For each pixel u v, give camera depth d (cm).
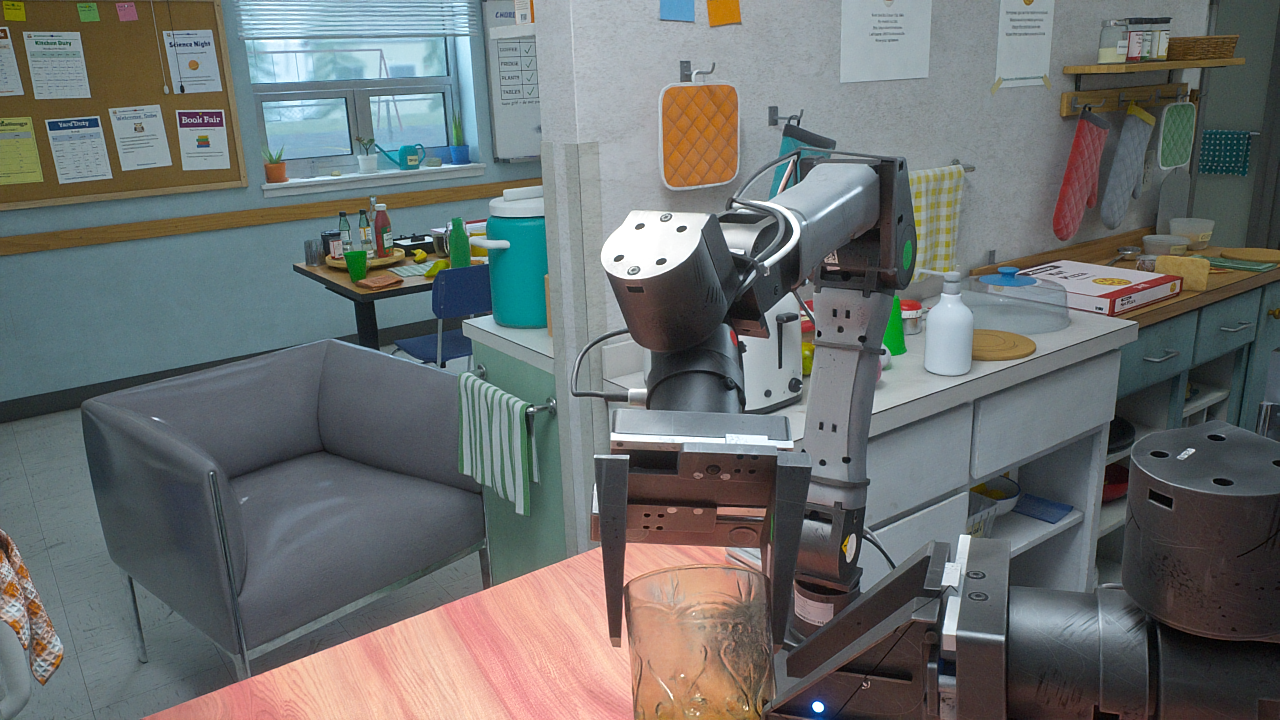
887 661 42.0
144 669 247.6
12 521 336.6
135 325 462.1
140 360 466.7
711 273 55.6
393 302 536.7
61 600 282.9
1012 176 235.7
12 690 116.7
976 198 229.0
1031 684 39.4
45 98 420.7
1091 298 208.7
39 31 414.5
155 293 464.3
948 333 164.9
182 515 198.4
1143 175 271.1
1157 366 221.7
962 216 227.3
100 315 452.4
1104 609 39.4
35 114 419.9
